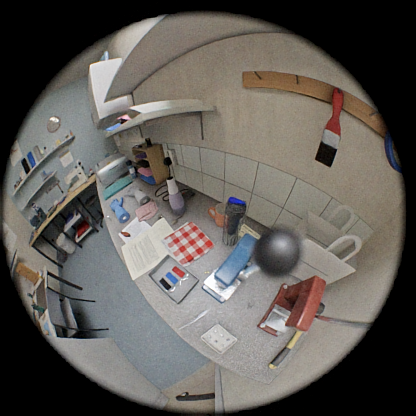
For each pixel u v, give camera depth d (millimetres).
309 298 171
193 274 406
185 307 343
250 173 449
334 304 173
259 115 275
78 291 908
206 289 371
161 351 606
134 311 912
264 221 545
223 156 486
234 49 119
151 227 601
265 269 63
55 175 925
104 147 1536
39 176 617
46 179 707
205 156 556
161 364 479
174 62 238
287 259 55
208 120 408
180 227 590
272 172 377
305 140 226
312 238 353
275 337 215
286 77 121
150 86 411
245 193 532
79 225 1595
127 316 852
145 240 550
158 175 844
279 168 350
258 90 212
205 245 514
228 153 459
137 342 639
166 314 321
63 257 1242
